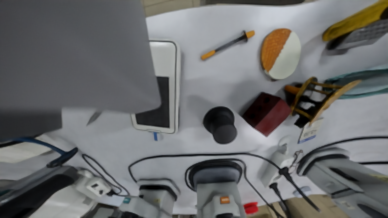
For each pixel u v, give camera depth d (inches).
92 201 12.77
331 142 9.65
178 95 6.43
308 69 5.97
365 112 7.53
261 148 9.72
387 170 11.83
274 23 4.91
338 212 53.68
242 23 5.13
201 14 5.03
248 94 7.16
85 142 10.23
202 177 10.84
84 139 9.99
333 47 5.05
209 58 6.17
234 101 7.44
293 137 9.10
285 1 6.83
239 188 13.85
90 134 9.52
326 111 7.57
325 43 5.12
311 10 4.44
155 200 10.47
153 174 12.22
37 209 8.96
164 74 5.71
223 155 9.76
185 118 8.20
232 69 6.42
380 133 8.70
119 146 10.05
